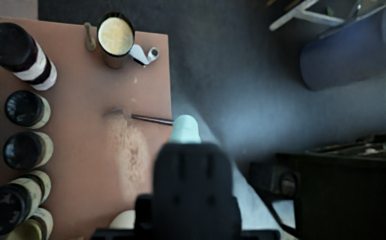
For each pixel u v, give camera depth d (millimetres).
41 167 466
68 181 484
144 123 568
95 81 527
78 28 522
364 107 2648
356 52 1719
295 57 2208
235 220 175
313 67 2085
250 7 2014
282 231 1927
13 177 444
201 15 1780
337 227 1460
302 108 2181
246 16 1983
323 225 1557
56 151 480
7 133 447
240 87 1878
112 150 529
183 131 288
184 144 121
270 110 1998
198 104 1692
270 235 187
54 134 481
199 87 1710
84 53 523
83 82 516
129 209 533
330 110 2366
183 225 110
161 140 583
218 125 1750
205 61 1755
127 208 531
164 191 109
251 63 1955
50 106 483
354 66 1770
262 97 1972
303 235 1710
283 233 1929
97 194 506
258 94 1955
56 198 472
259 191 1861
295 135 2104
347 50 1778
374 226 1253
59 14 1343
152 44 597
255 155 1878
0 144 440
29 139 379
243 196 1788
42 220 411
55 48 498
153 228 109
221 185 111
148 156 565
